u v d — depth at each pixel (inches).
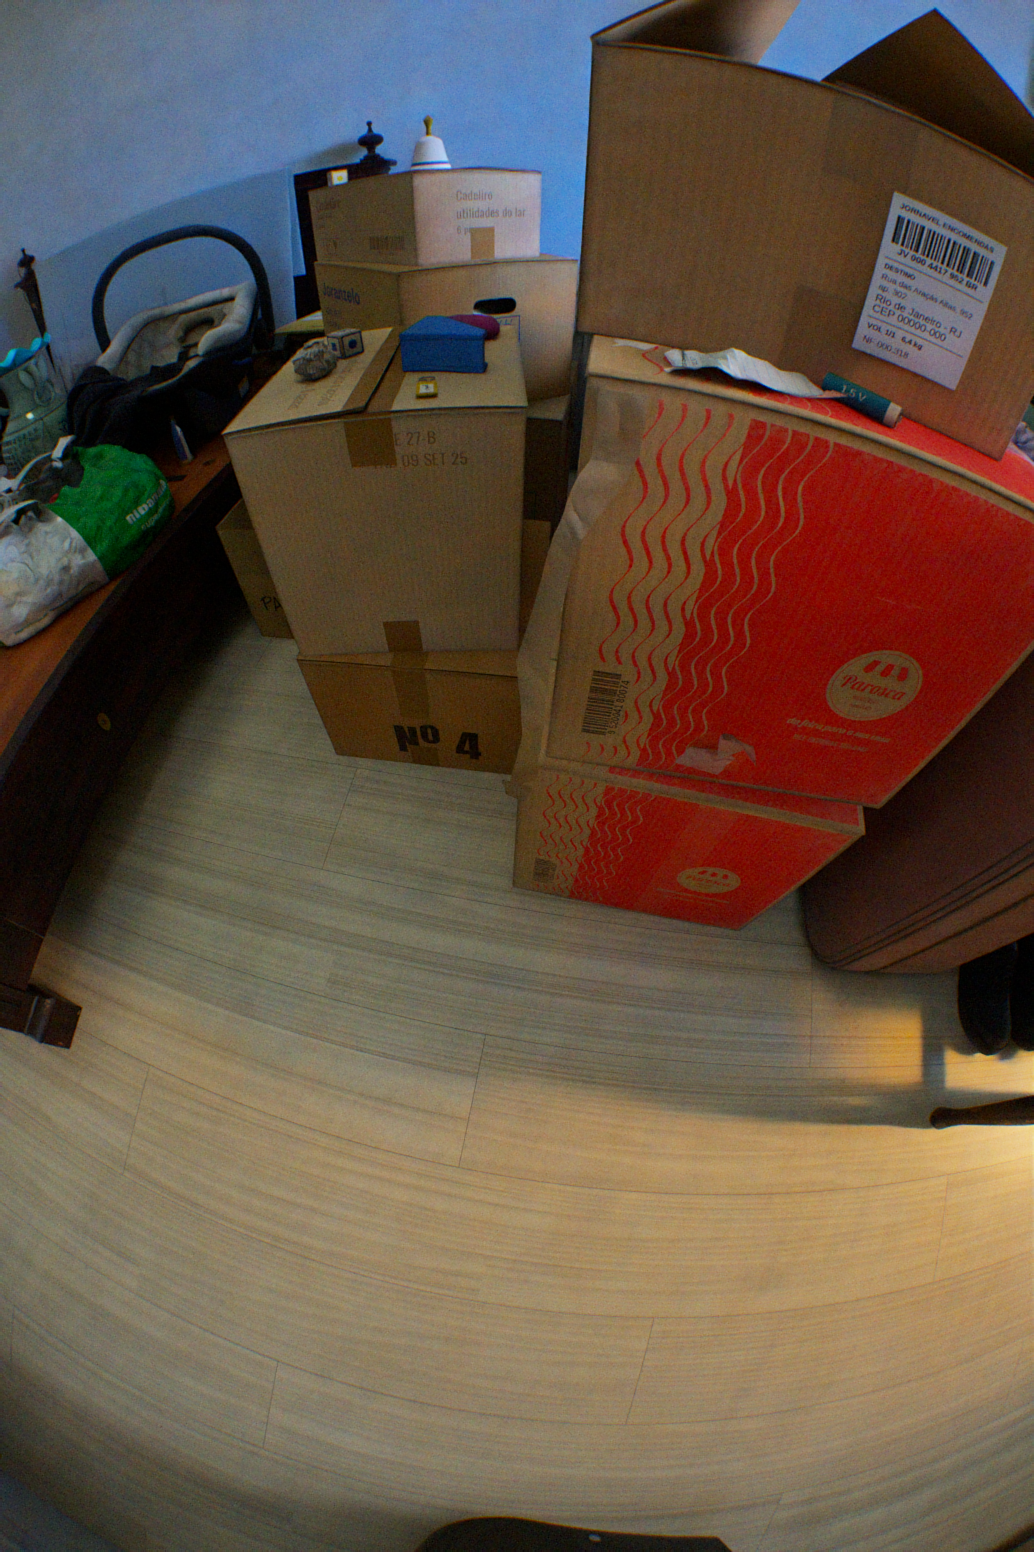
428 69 25.91
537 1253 21.65
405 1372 17.52
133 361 39.65
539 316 29.43
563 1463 13.94
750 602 12.89
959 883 16.73
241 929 30.89
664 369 8.54
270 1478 11.93
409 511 21.67
